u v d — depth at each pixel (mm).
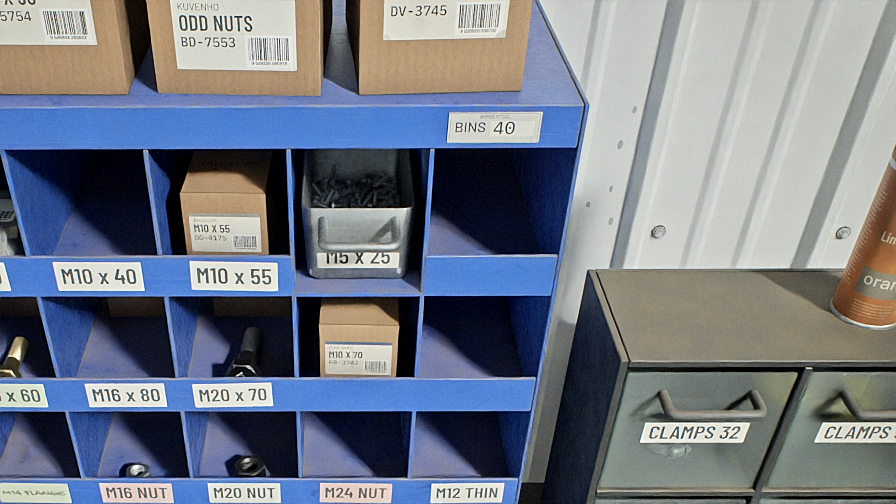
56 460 1056
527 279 817
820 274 925
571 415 997
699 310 881
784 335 851
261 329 1013
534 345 898
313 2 683
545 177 850
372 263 827
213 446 1071
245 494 993
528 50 797
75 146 739
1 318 1031
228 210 804
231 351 984
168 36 705
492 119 721
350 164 961
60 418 1109
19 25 698
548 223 838
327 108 718
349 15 802
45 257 806
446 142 735
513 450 1005
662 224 1174
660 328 860
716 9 1005
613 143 1105
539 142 735
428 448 1066
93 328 1016
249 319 1027
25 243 798
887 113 1079
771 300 892
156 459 1056
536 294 827
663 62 1032
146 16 794
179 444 1074
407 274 849
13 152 769
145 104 720
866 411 823
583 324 948
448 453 1060
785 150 1108
